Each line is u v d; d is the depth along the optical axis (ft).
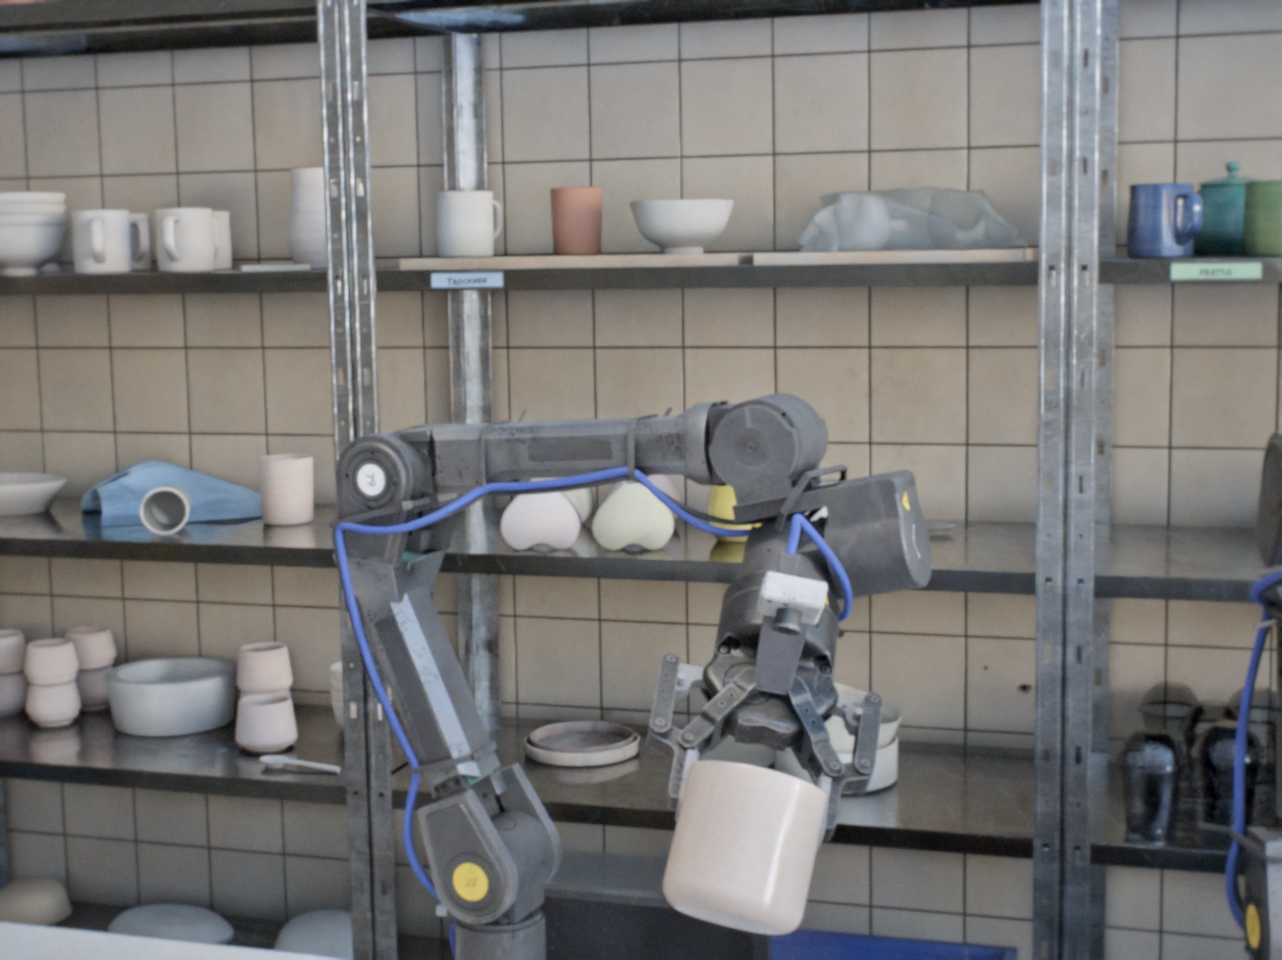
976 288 9.376
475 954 4.255
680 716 10.126
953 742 9.697
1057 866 8.093
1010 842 8.152
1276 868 3.760
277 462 9.668
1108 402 9.218
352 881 9.130
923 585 3.830
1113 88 9.029
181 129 10.581
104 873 11.355
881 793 8.813
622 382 9.990
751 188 9.653
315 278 8.805
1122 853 8.014
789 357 9.703
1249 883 3.869
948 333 9.445
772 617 3.599
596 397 10.046
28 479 10.699
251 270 9.035
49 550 9.428
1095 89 7.647
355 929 9.162
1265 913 3.767
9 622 11.335
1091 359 7.785
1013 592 8.014
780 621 3.513
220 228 9.951
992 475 9.468
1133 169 9.083
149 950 5.345
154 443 10.883
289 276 8.844
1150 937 9.520
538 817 4.382
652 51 9.719
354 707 9.919
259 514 10.063
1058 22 7.661
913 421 9.553
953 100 9.296
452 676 4.314
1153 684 9.358
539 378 10.127
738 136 9.639
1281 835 3.828
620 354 9.974
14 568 11.276
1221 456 9.127
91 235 9.184
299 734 10.077
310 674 10.767
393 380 10.384
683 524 9.524
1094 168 7.686
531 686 10.365
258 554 9.077
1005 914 9.729
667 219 8.568
